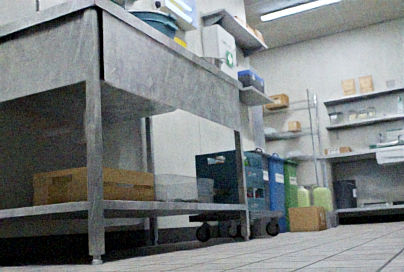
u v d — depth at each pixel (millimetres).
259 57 7289
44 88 1697
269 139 7032
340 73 6666
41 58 1718
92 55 1561
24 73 1752
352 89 6412
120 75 1656
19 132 2083
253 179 2964
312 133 6283
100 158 1519
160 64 1918
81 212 1614
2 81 1804
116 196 1800
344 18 6338
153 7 3286
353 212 6333
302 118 6838
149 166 2885
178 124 3391
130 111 2065
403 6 6087
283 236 3013
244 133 4538
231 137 4236
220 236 3598
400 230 2737
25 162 2090
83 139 1950
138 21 1802
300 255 1292
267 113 7103
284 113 6977
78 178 1725
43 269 1391
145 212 1987
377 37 6493
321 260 1094
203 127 3751
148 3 3252
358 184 6351
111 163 2636
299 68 6961
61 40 1679
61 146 2304
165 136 3204
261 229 3482
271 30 6579
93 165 1496
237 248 1883
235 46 4654
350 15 6256
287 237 2781
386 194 6170
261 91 4472
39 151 2172
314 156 6222
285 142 6910
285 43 7094
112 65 1622
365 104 6448
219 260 1299
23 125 2109
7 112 2040
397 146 5631
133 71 1733
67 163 2324
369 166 6316
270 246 1874
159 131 3143
